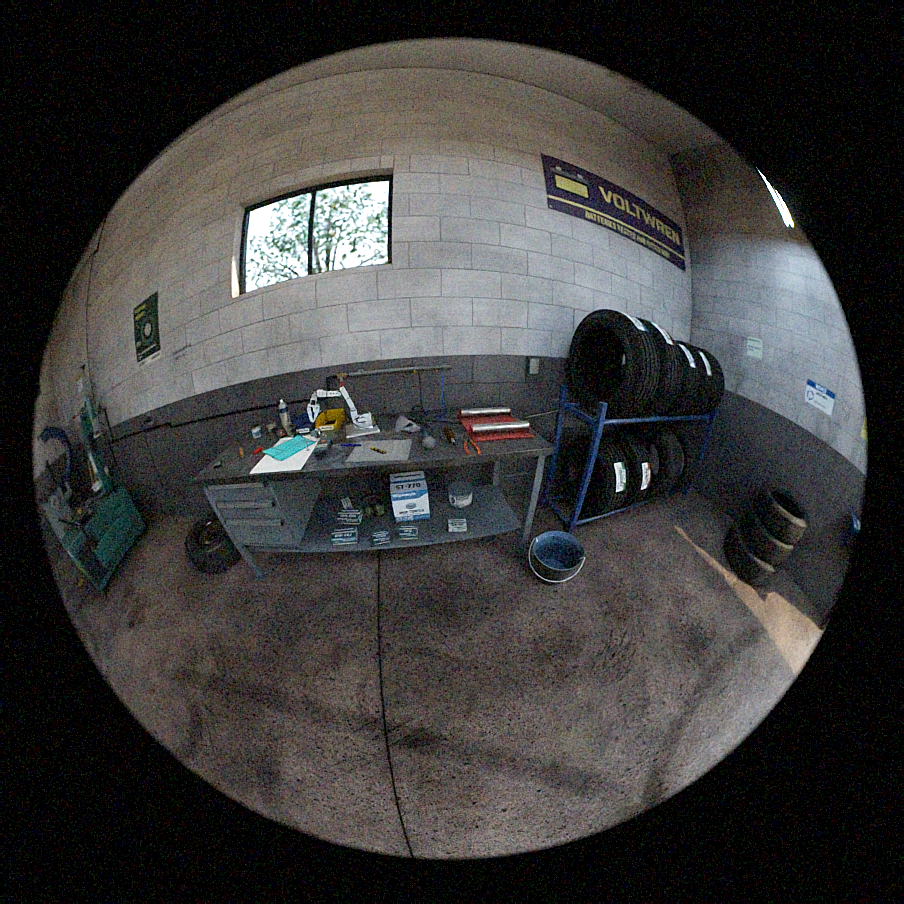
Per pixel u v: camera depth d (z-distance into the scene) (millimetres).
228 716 375
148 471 1387
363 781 314
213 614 917
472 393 1753
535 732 560
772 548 659
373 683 818
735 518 1421
